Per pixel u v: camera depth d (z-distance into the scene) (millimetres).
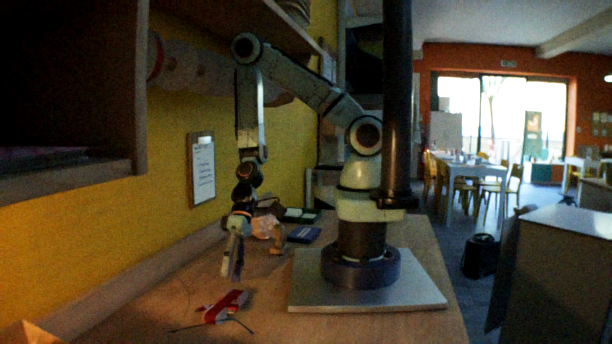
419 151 7496
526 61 6757
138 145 242
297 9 942
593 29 4215
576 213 1277
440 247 3368
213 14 718
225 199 1017
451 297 625
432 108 7785
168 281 685
